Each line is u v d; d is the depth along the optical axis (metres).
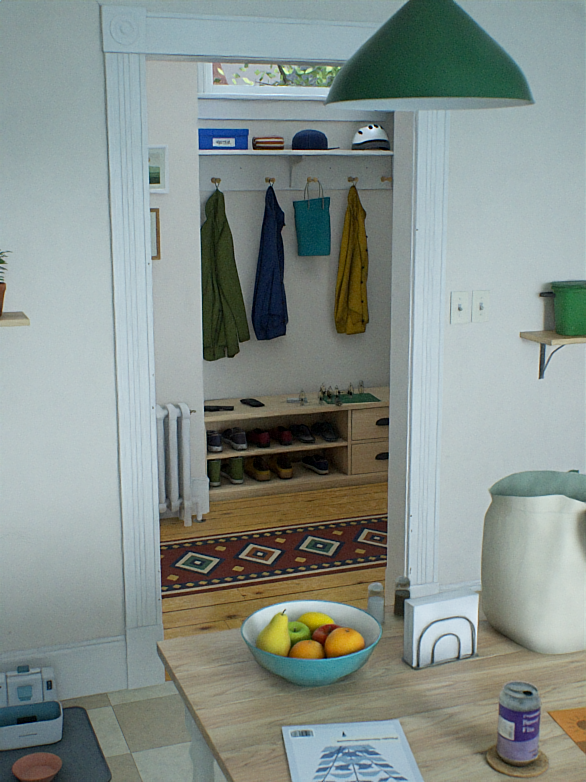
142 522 3.418
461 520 3.863
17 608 3.348
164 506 5.042
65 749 3.140
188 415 4.993
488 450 3.845
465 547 3.892
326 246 5.725
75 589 3.402
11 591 3.331
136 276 3.256
